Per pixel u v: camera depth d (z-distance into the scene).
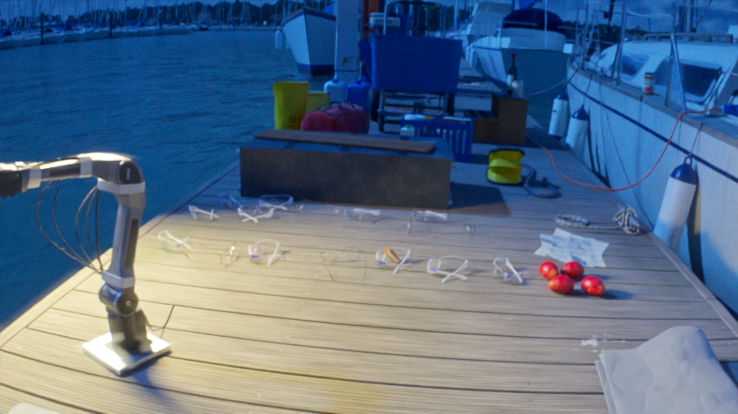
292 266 1.797
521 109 3.909
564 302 1.610
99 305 1.454
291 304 1.548
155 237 1.968
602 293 1.628
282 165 2.431
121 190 1.132
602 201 2.661
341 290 1.647
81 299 1.476
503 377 1.240
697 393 1.011
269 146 2.454
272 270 1.759
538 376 1.242
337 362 1.283
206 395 1.126
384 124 4.503
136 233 1.202
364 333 1.418
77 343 1.257
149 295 1.539
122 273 1.183
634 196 3.433
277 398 1.137
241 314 1.477
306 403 1.127
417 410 1.120
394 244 2.019
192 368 1.216
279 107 3.650
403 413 1.109
